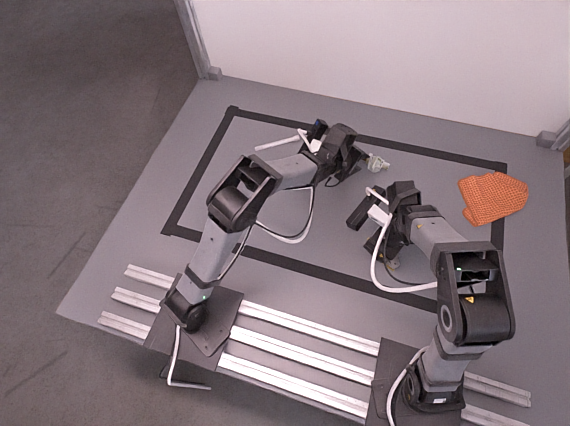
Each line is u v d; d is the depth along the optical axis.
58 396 1.582
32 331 1.721
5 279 1.852
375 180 1.091
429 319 0.890
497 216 1.002
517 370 0.829
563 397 0.801
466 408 0.771
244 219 0.658
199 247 0.716
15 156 2.237
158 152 1.174
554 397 0.802
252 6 1.056
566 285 0.918
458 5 0.881
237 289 0.945
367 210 0.833
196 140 1.193
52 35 2.799
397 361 0.814
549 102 1.029
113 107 2.408
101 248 1.017
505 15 0.869
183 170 1.136
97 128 2.323
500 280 0.488
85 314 0.929
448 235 0.585
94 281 0.971
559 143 1.091
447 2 0.883
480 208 1.025
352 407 0.781
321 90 1.253
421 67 1.057
